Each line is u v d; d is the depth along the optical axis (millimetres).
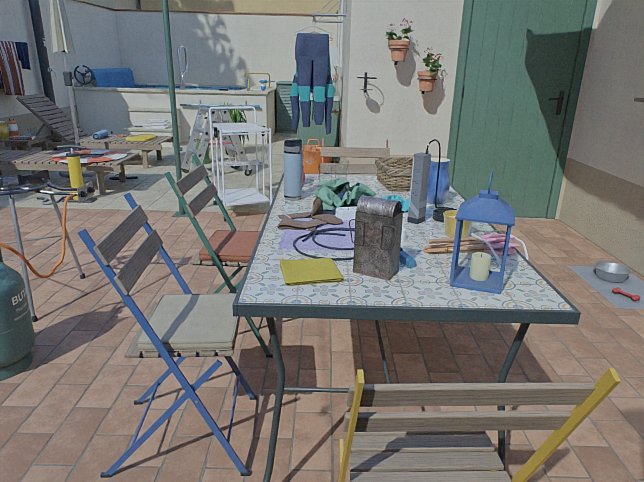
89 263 3294
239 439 1798
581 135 4096
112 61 9233
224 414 1922
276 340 1360
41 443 1764
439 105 4128
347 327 2566
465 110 4142
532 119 4162
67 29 5260
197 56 9563
